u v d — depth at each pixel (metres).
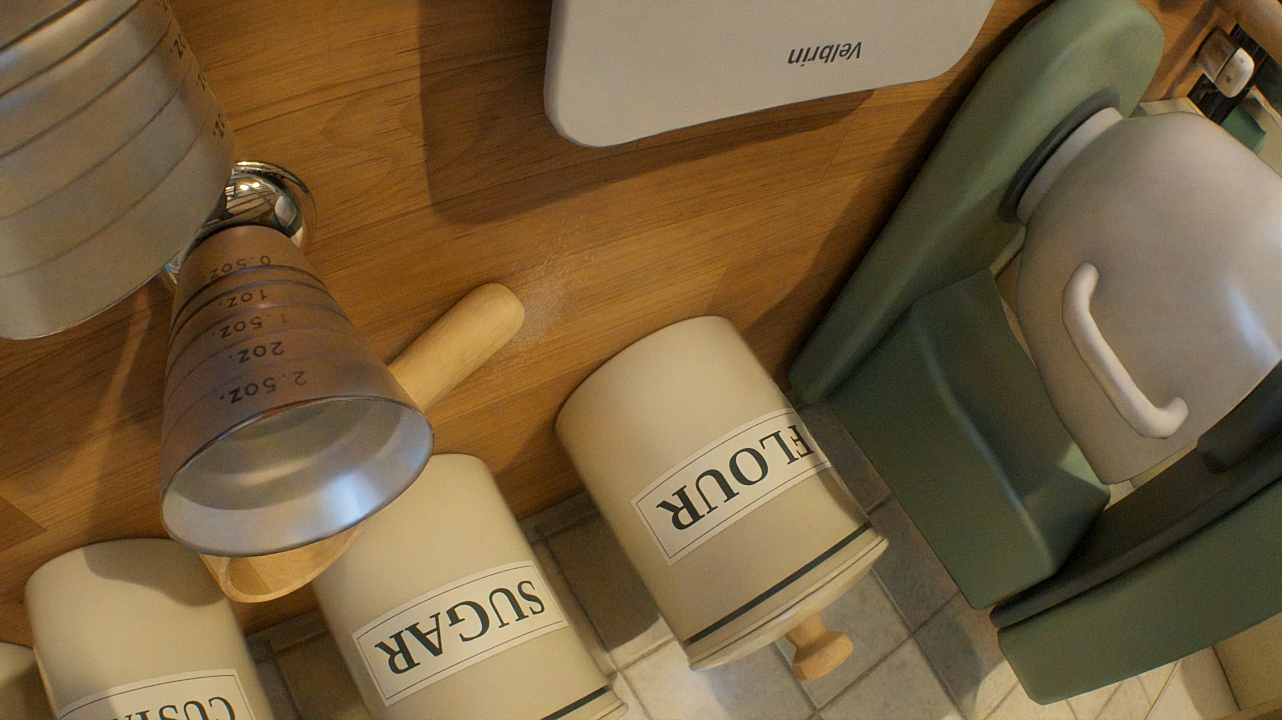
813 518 0.273
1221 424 0.242
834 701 0.421
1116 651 0.291
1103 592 0.300
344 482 0.138
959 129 0.272
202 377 0.093
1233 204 0.192
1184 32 0.385
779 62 0.166
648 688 0.406
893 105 0.253
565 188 0.195
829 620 0.455
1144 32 0.235
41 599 0.166
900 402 0.412
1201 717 0.454
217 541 0.114
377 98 0.132
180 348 0.100
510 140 0.166
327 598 0.259
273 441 0.136
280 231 0.133
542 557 0.440
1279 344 0.174
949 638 0.462
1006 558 0.364
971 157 0.272
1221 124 0.986
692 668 0.286
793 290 0.365
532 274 0.222
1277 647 0.414
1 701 0.164
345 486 0.138
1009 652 0.368
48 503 0.156
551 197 0.195
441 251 0.187
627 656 0.415
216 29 0.095
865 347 0.408
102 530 0.186
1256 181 0.191
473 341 0.198
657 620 0.433
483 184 0.174
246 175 0.123
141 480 0.182
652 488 0.288
